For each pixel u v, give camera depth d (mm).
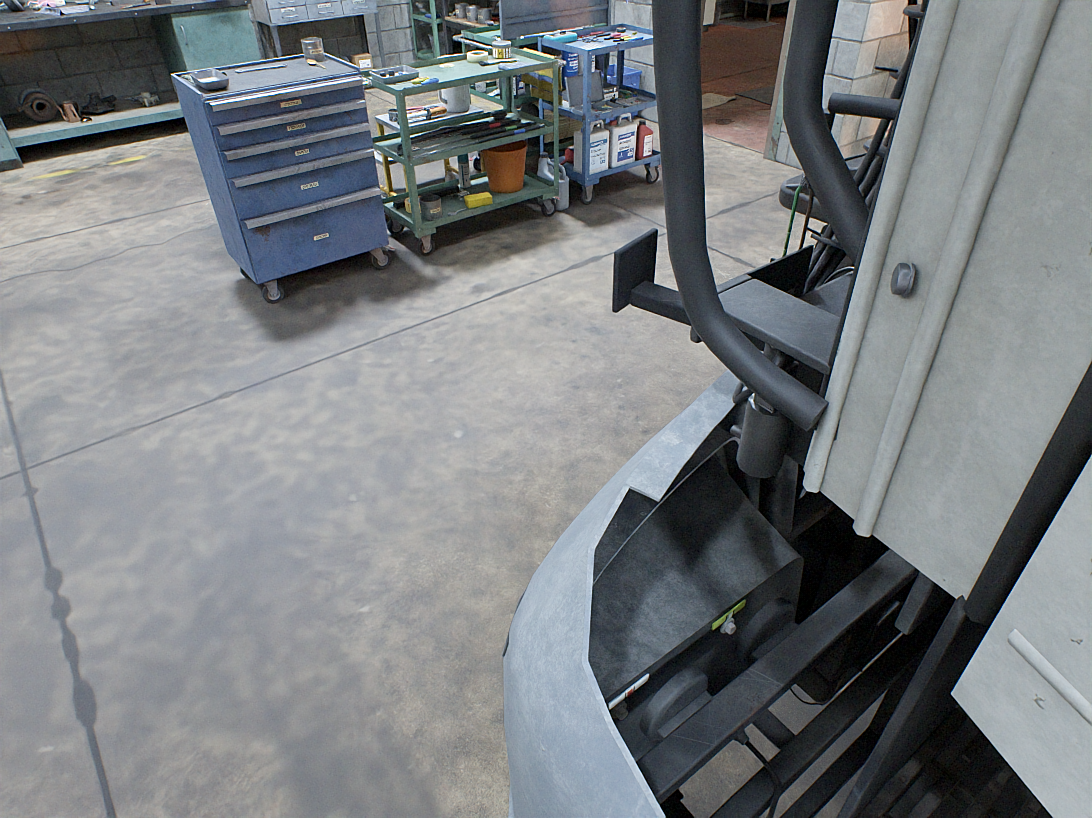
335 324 3235
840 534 1130
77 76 5426
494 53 3790
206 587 2072
